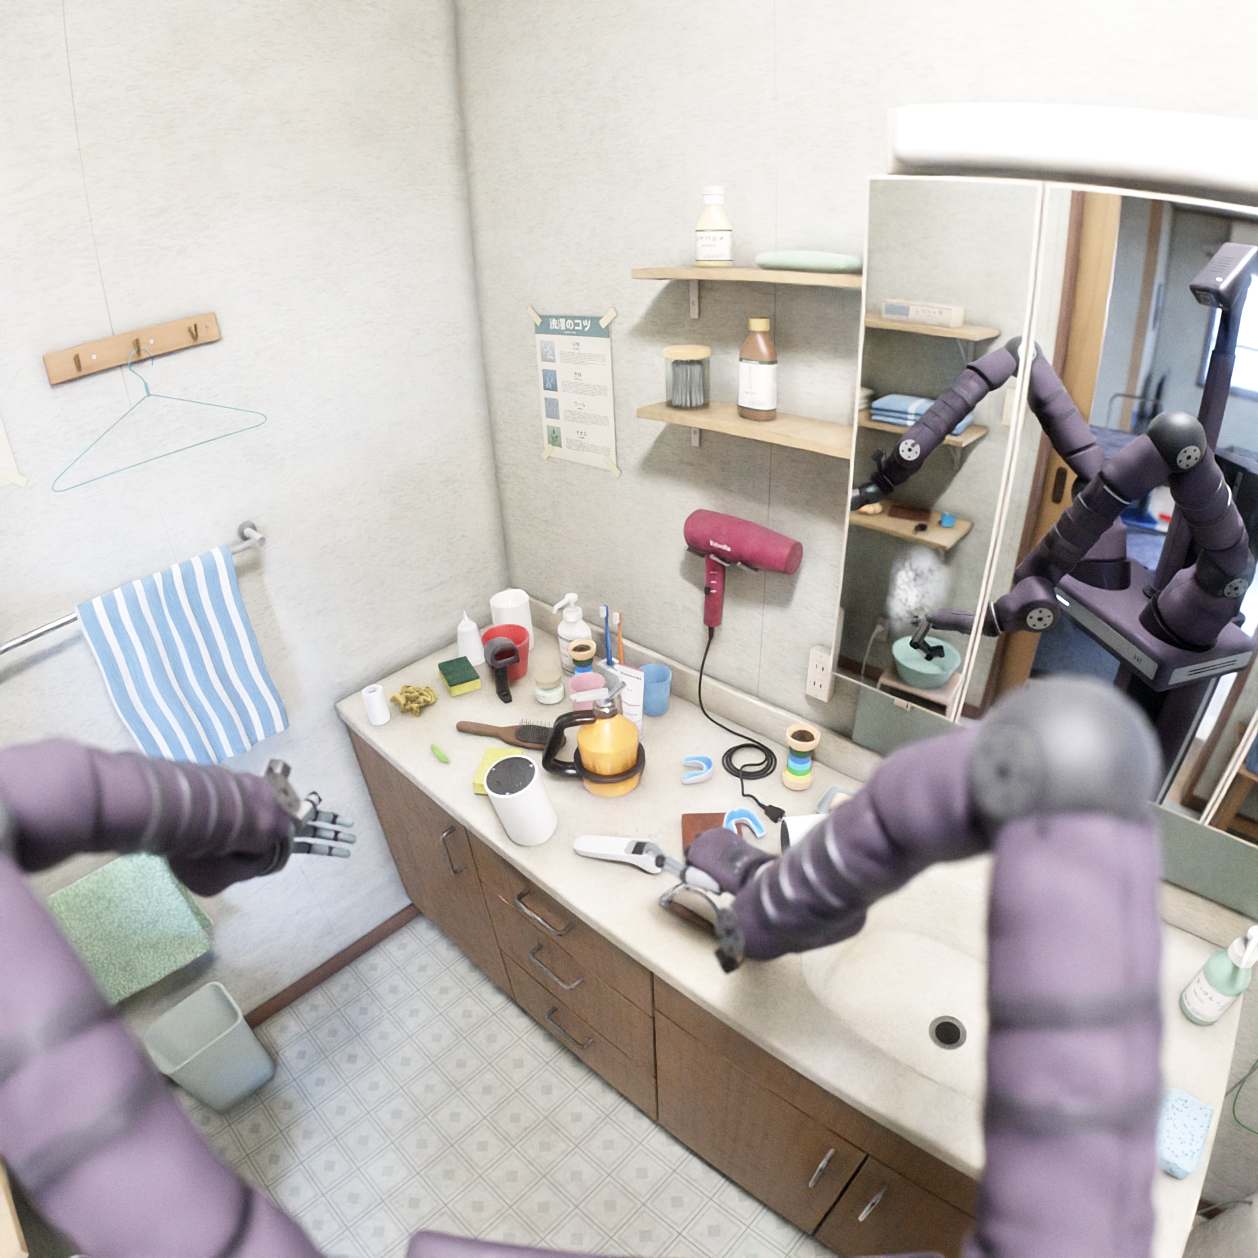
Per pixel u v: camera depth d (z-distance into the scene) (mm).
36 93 674
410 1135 1339
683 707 1444
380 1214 1173
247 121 932
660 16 860
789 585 1183
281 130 982
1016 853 296
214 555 1107
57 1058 228
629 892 1041
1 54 610
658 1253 1121
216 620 1148
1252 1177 884
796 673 1251
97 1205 209
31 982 237
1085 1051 245
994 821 316
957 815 347
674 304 1097
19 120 674
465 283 1385
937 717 1065
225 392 1099
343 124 1056
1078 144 504
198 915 1292
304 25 919
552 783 1259
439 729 1403
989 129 552
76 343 877
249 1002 1524
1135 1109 229
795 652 1233
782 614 1219
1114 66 541
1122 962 253
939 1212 743
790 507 1116
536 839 1119
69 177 767
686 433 1198
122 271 889
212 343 1050
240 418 1138
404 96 1113
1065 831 279
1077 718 291
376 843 1709
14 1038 218
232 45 852
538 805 1089
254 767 1381
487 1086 1457
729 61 834
